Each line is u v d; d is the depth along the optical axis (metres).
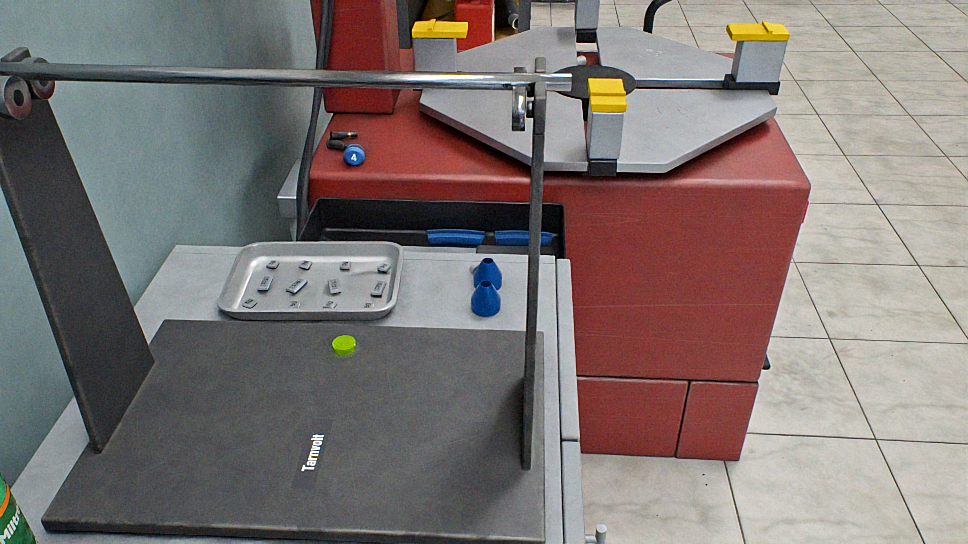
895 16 3.553
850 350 1.773
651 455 1.523
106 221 0.884
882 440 1.561
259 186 1.380
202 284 0.947
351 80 0.547
